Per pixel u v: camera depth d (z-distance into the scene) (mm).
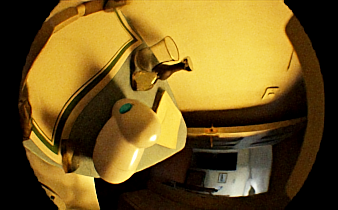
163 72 208
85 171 57
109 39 104
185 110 591
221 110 494
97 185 437
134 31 156
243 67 220
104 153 60
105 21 81
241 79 265
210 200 592
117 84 133
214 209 467
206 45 205
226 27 135
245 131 360
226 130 425
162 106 233
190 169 3041
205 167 4873
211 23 141
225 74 275
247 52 169
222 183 2090
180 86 396
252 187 1037
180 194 809
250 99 337
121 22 115
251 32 109
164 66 205
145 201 615
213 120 644
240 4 56
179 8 122
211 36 175
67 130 52
